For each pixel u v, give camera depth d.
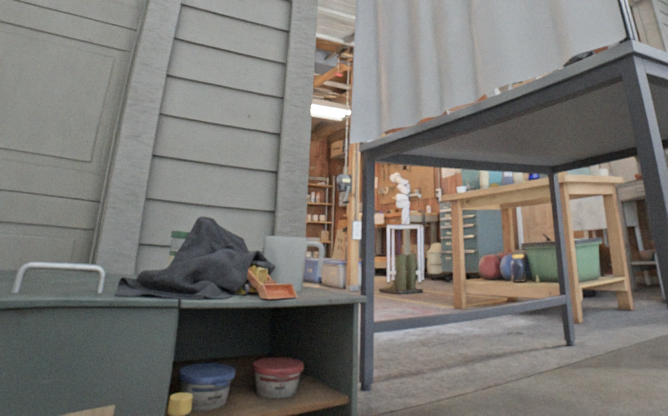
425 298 3.682
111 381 0.536
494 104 1.192
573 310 2.290
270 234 1.227
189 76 1.296
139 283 0.703
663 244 0.719
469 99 1.272
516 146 1.699
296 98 1.409
